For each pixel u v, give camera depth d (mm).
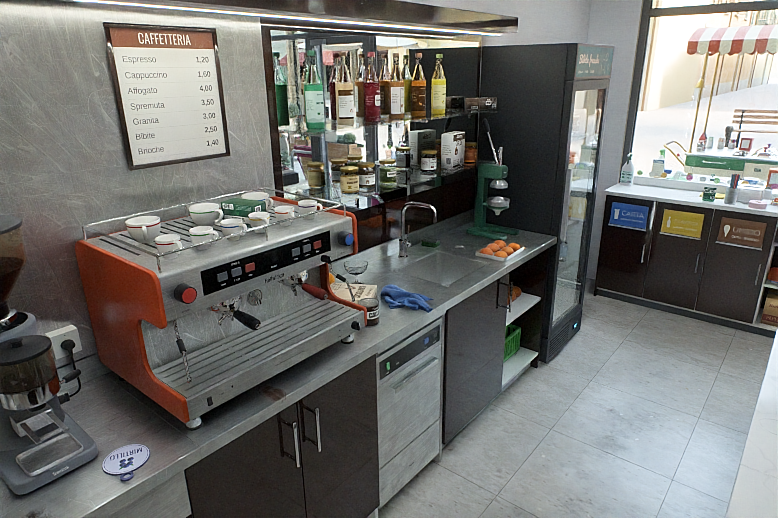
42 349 1217
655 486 2451
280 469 1695
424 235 3032
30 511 1198
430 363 2273
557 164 3027
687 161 5923
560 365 3454
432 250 2891
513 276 3345
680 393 3145
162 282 1304
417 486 2465
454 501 2378
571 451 2680
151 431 1460
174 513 1408
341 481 1968
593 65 3009
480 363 2697
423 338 2245
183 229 1674
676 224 3917
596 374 3349
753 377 3299
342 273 2550
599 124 3340
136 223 1573
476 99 2925
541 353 3423
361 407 1970
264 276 1551
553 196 3085
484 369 2750
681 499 2376
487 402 2868
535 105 3007
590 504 2354
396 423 2219
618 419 2919
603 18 4213
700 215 3800
